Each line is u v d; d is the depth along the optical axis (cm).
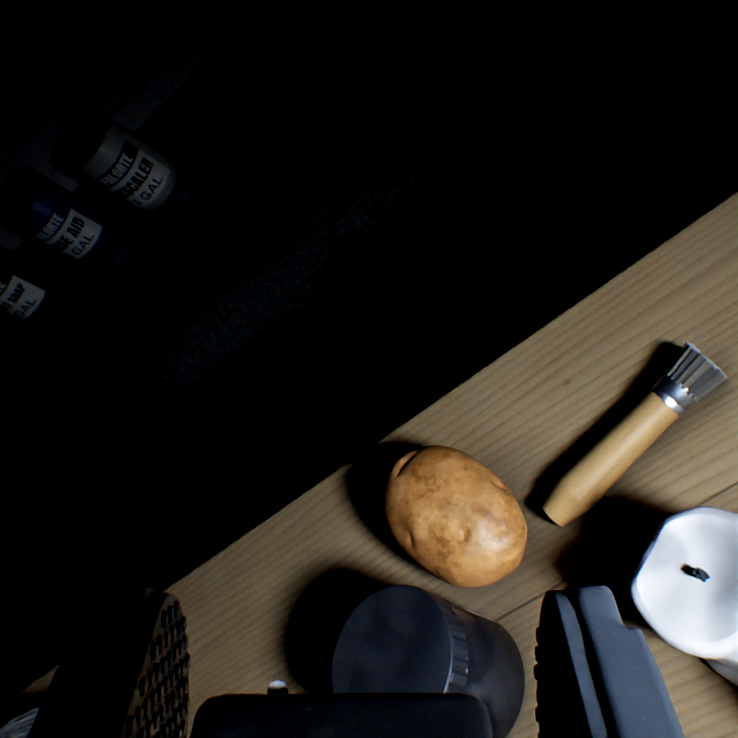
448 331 188.7
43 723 14.7
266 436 211.0
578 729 15.3
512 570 62.5
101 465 246.7
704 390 58.9
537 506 64.9
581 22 197.2
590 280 171.9
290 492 199.8
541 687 18.5
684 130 171.1
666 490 59.5
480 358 181.1
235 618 78.8
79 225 244.2
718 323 61.5
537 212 185.7
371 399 195.1
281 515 79.9
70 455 257.6
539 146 191.7
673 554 50.6
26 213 236.5
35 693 91.9
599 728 14.5
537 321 175.9
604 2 195.2
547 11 204.8
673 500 59.0
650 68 181.2
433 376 186.9
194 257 255.3
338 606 72.5
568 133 188.2
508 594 63.8
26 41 245.3
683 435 60.2
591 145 183.4
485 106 206.0
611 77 186.5
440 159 208.7
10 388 292.3
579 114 188.2
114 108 264.2
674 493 59.1
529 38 205.2
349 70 242.4
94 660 15.9
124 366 257.1
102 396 258.4
